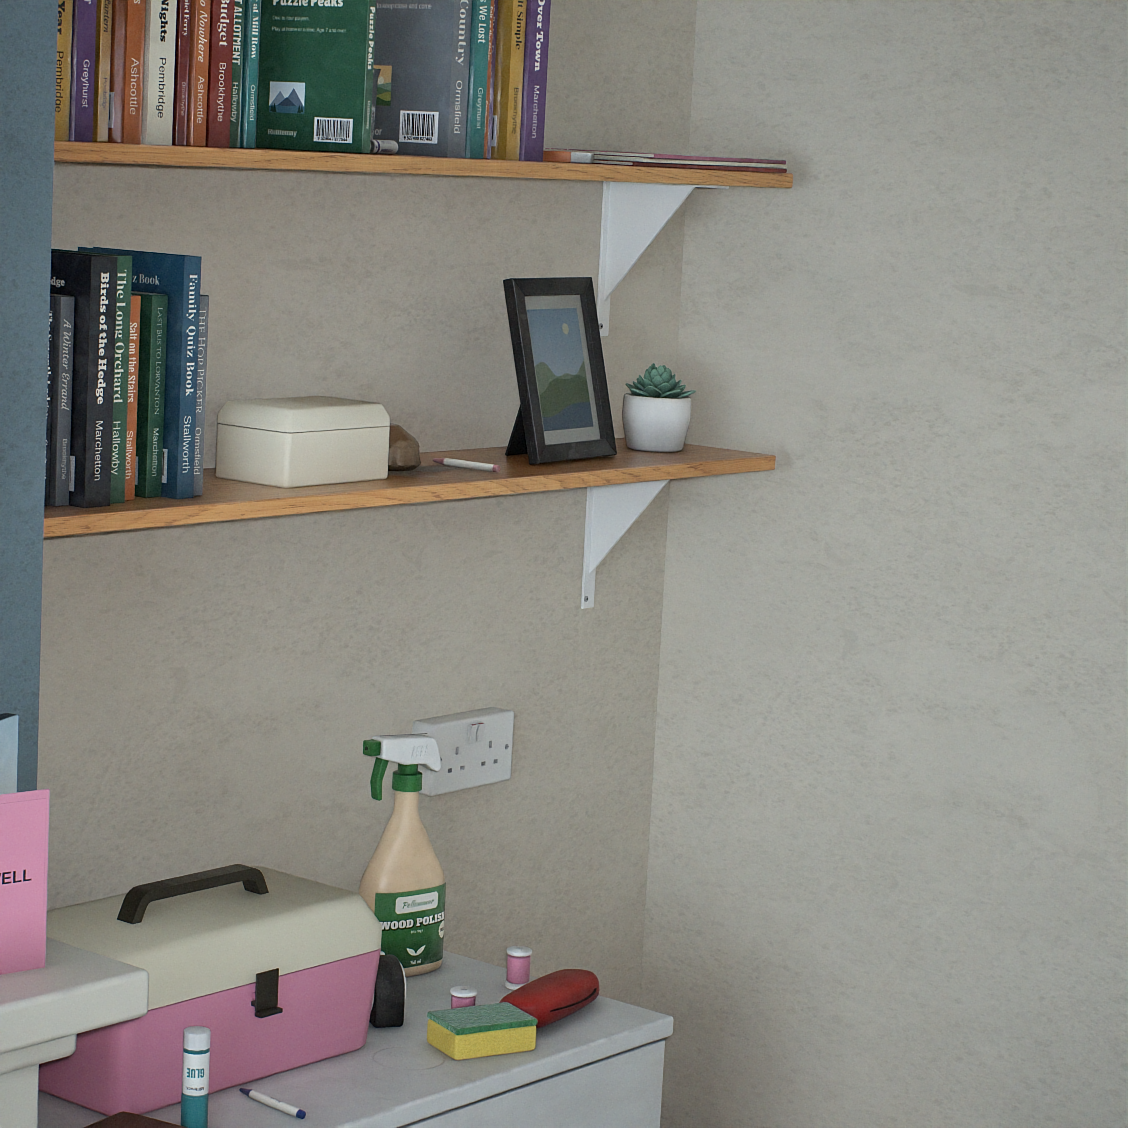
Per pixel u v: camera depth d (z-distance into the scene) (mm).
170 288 2767
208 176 3003
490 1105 2864
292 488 2916
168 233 2971
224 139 2779
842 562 3532
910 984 3516
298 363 3143
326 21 2883
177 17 2727
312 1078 2817
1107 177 3259
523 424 3240
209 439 3054
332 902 2864
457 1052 2892
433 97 3035
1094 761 3328
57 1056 2317
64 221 2861
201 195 2999
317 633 3222
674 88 3593
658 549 3693
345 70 2877
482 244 3352
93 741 2982
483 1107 2856
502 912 3543
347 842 3306
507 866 3539
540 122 3120
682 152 3623
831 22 3480
